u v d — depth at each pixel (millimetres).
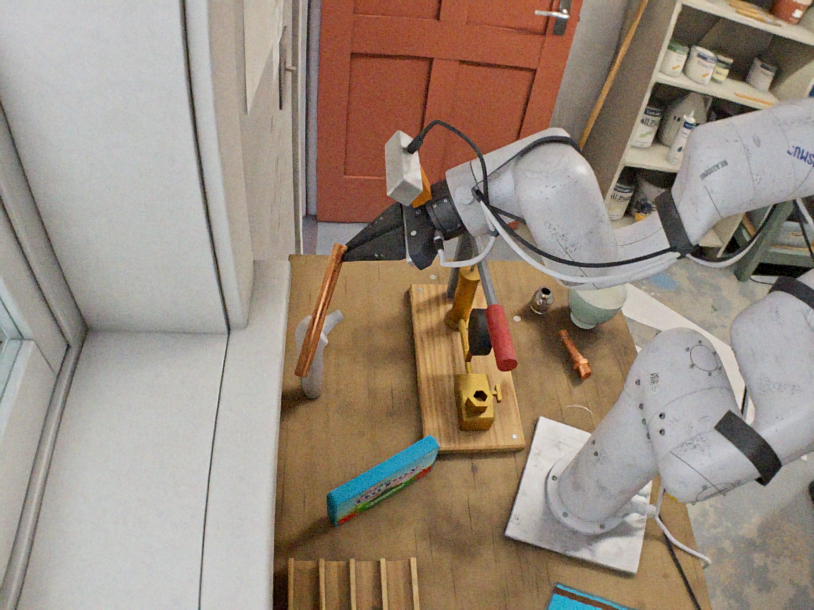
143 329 469
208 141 341
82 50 271
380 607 587
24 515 334
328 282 605
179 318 461
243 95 493
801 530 1570
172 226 384
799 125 365
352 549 644
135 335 467
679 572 644
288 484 692
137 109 309
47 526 339
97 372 436
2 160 299
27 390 359
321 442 738
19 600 300
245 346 474
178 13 266
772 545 1531
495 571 640
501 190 534
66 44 266
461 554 653
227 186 378
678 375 474
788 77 1797
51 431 384
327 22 1682
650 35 1683
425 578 628
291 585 582
